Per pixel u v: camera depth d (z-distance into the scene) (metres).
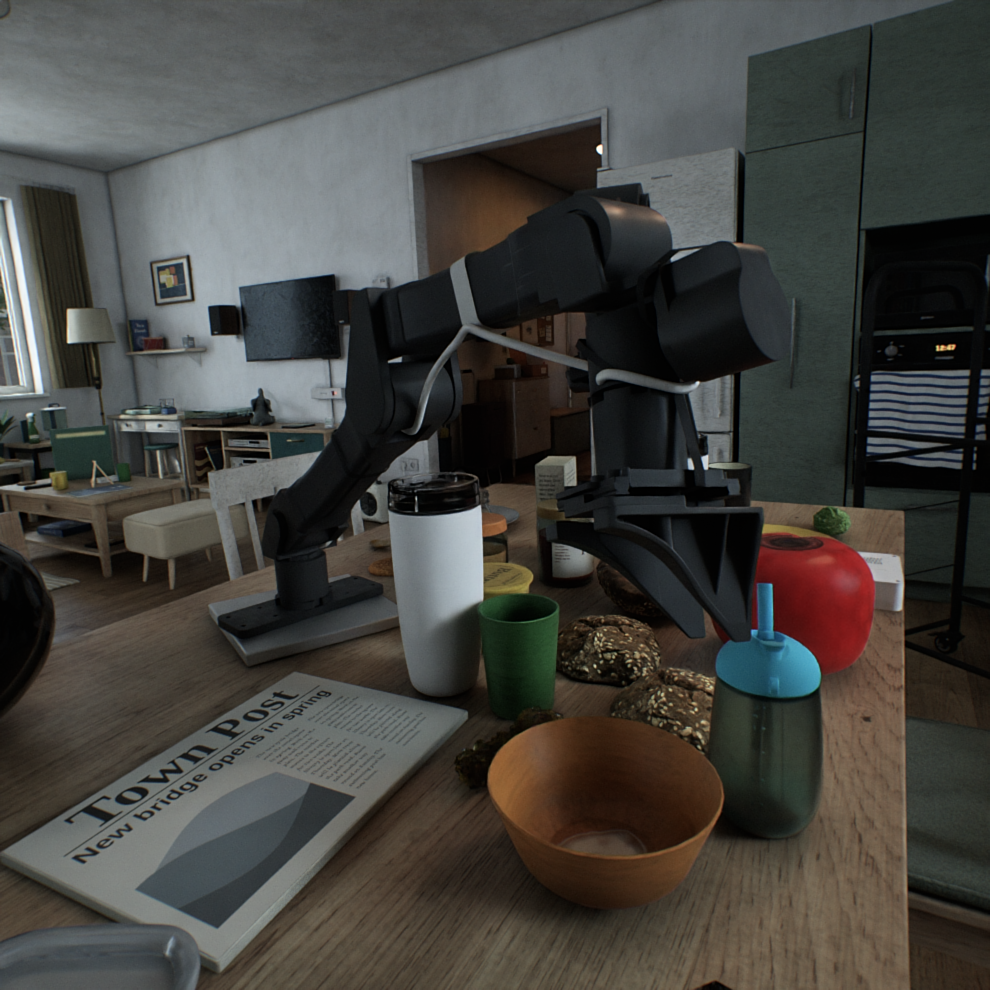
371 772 0.521
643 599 0.776
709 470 0.407
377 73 4.103
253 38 3.602
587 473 6.019
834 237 2.682
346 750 0.552
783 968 0.353
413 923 0.391
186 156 5.367
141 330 5.936
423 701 0.625
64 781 0.544
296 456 1.529
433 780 0.521
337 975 0.361
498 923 0.388
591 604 0.866
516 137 3.939
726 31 3.281
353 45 3.727
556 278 0.434
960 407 2.504
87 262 5.817
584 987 0.347
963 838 0.854
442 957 0.368
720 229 2.851
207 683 0.699
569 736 0.481
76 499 3.568
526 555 1.088
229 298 5.397
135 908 0.402
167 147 5.304
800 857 0.427
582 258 0.417
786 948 0.365
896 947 0.363
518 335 6.629
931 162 2.487
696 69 3.376
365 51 3.805
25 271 5.419
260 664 0.738
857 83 2.560
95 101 4.359
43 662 0.627
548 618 0.580
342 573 1.041
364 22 3.481
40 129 4.823
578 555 0.921
